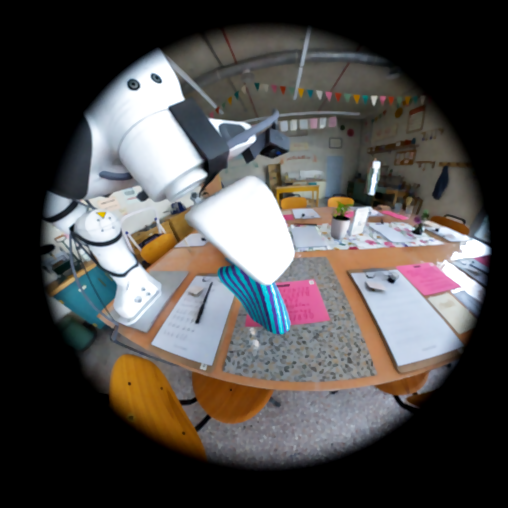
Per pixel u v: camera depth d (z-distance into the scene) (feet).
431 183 5.498
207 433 1.112
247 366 0.694
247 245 0.209
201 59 3.390
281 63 3.976
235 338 0.884
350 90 6.275
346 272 1.357
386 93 5.529
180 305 1.188
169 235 3.467
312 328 0.883
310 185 9.473
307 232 2.377
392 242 1.697
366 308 0.918
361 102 7.585
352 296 1.063
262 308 0.737
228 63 4.026
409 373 0.419
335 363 0.626
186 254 2.264
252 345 0.827
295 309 1.063
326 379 0.556
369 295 1.005
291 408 1.454
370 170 5.985
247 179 0.222
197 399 0.966
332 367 0.609
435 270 1.002
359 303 0.980
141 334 0.872
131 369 0.628
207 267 1.810
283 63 3.972
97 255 0.737
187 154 0.227
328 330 0.840
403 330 0.643
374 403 1.185
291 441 1.008
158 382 0.748
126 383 0.500
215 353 0.767
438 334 0.501
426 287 0.872
